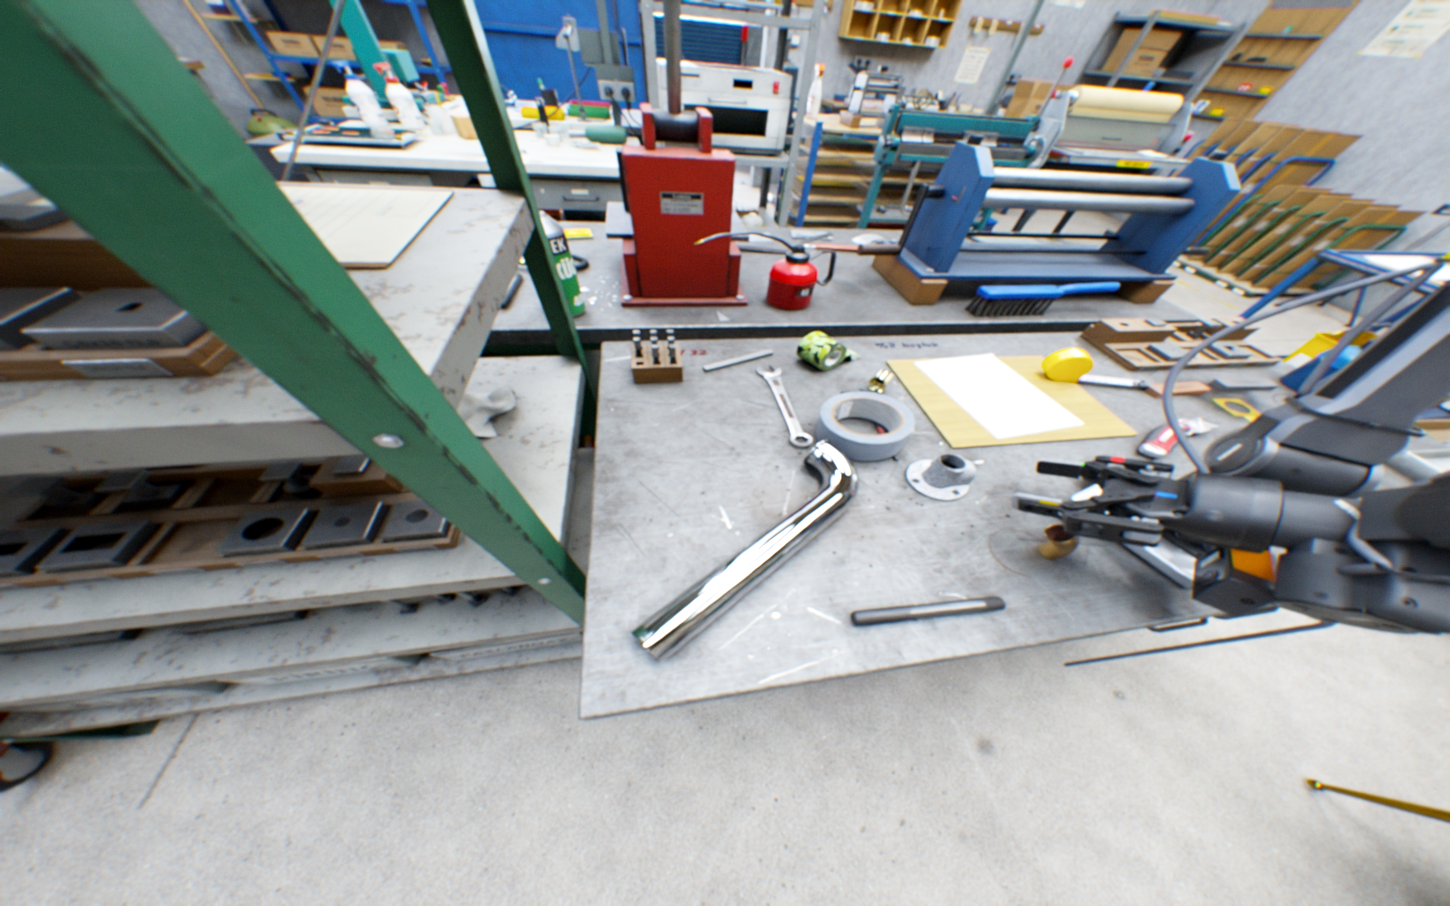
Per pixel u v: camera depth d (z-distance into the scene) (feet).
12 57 0.303
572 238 3.195
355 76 5.663
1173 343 2.536
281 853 2.538
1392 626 0.893
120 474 1.342
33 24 0.292
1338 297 10.364
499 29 10.627
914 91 12.278
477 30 1.168
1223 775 3.191
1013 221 13.783
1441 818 2.599
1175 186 2.702
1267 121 10.768
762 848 2.713
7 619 1.164
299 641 1.980
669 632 1.080
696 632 1.126
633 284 2.454
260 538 1.364
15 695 1.755
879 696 3.400
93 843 2.510
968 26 11.569
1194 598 1.238
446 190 1.475
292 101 10.857
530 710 3.152
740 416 1.878
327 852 2.556
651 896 2.527
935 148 6.903
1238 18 11.528
